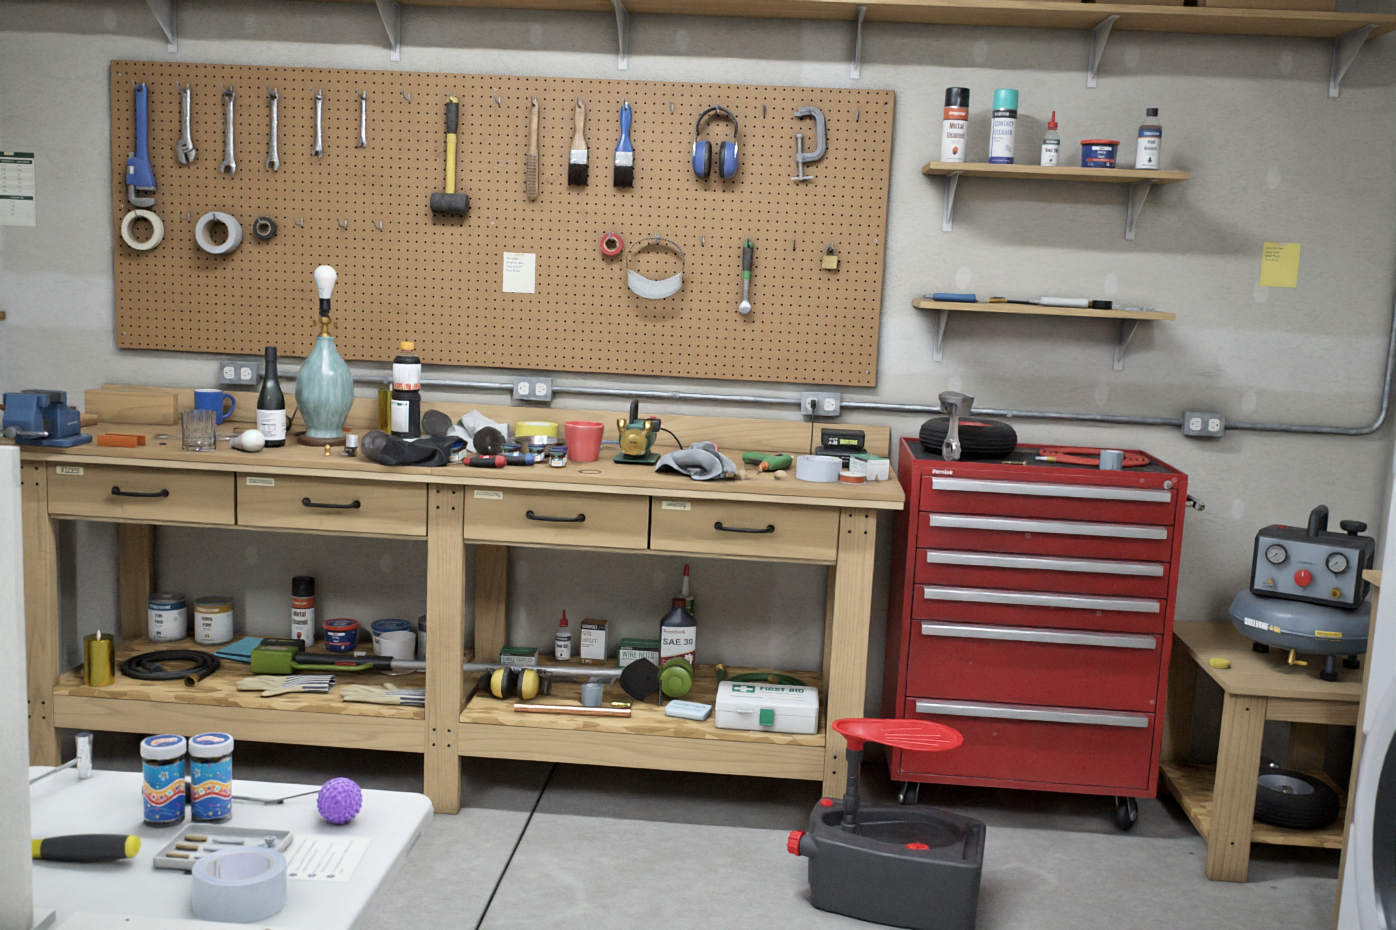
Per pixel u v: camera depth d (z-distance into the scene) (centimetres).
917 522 347.6
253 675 373.8
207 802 193.7
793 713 346.6
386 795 208.1
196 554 410.6
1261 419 383.2
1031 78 373.8
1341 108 369.4
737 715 347.7
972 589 348.4
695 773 390.2
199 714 354.8
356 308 393.5
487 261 388.9
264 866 175.0
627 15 378.1
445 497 341.5
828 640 396.2
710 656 404.4
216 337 397.6
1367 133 369.9
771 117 377.5
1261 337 379.9
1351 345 378.5
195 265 394.8
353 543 406.8
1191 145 373.5
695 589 401.7
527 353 392.0
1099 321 382.2
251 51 387.2
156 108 388.8
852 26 375.0
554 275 388.2
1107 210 377.6
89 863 181.3
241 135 388.3
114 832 190.9
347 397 362.2
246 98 386.6
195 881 168.1
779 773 346.4
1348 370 379.6
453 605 345.6
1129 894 326.5
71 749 386.3
